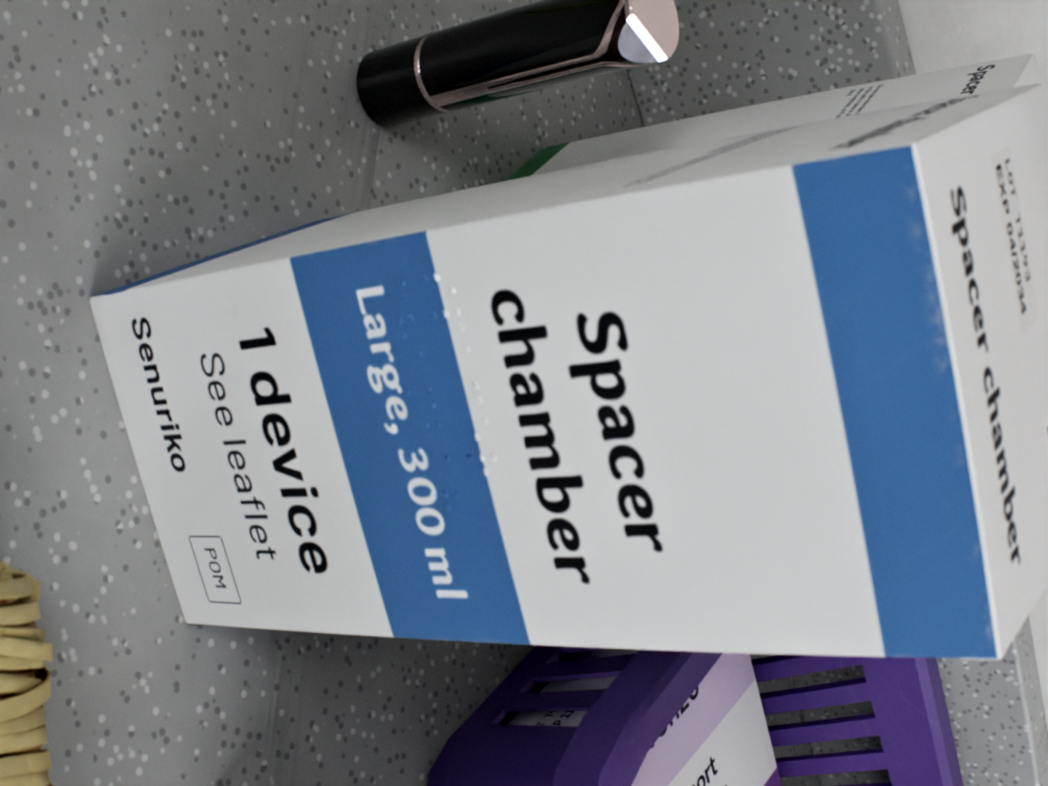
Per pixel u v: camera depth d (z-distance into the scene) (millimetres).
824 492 196
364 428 244
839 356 188
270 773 309
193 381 267
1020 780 472
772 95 422
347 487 251
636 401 210
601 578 224
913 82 332
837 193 181
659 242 199
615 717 297
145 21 294
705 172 200
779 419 197
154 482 284
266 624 277
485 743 339
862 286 183
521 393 222
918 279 179
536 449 223
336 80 341
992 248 195
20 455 264
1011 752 470
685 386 204
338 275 236
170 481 281
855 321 185
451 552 241
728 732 410
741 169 192
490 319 221
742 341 196
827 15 402
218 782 296
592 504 220
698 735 397
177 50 301
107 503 280
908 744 439
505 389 223
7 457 261
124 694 279
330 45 340
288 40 328
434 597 247
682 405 205
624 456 214
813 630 204
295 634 318
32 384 267
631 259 203
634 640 224
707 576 212
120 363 279
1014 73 311
